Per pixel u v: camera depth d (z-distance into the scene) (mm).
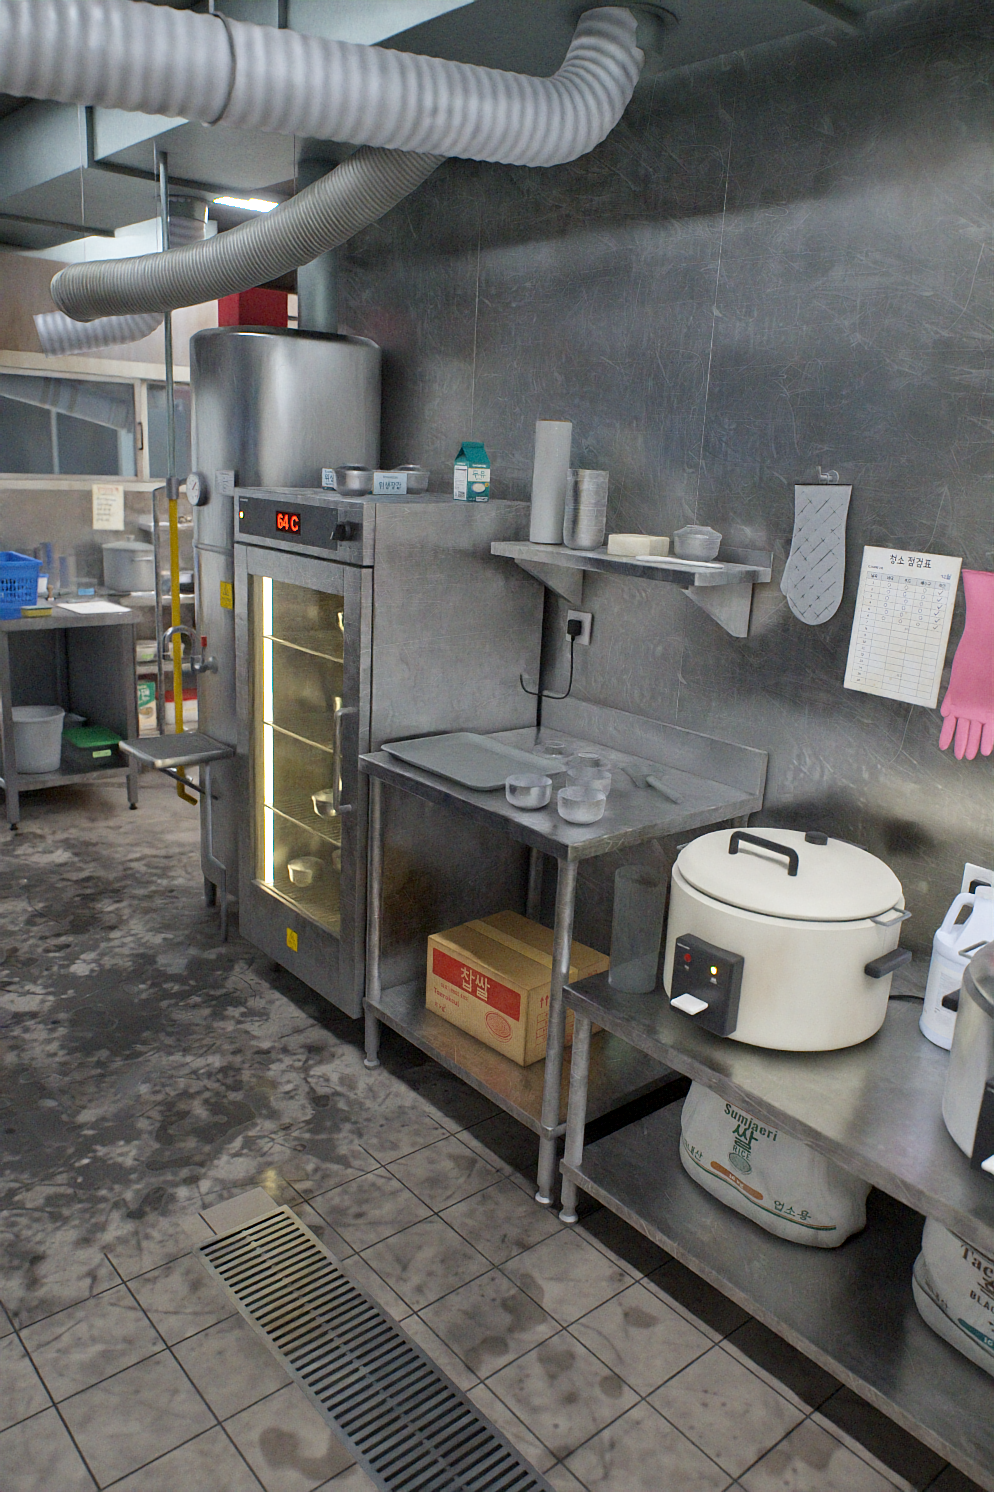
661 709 2736
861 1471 1798
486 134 1857
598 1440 1829
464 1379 1935
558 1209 2384
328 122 1715
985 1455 1665
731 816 2464
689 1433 1851
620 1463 1790
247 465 3154
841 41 2148
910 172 2079
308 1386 1904
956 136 2005
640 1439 1835
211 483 3280
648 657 2746
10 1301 2055
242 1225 2284
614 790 2494
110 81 1550
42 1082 2747
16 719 4445
